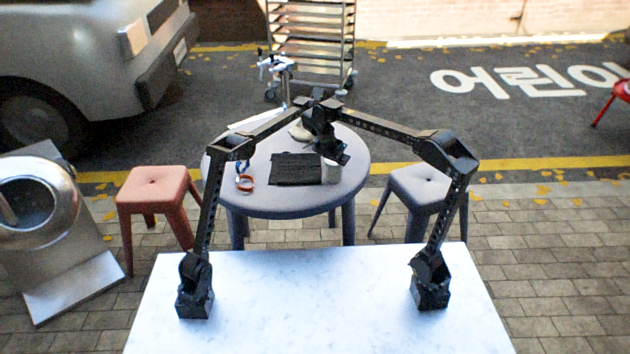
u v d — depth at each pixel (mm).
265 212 1365
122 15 2362
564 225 2218
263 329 1196
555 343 1670
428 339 1158
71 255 1982
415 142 995
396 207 2369
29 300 1870
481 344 1143
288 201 1391
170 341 1173
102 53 2352
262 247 2138
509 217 2278
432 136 961
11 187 1685
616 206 2332
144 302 1284
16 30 2232
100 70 2401
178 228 1842
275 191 1437
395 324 1199
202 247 1160
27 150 1835
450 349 1133
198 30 3751
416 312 1230
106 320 1807
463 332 1174
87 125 2647
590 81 3686
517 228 2207
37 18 2213
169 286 1331
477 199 2405
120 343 1716
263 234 2216
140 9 2529
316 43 3437
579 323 1741
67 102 2520
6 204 1471
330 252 1434
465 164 948
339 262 1396
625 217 2257
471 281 1318
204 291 1196
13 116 2611
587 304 1815
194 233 2235
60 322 1806
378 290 1298
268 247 2137
